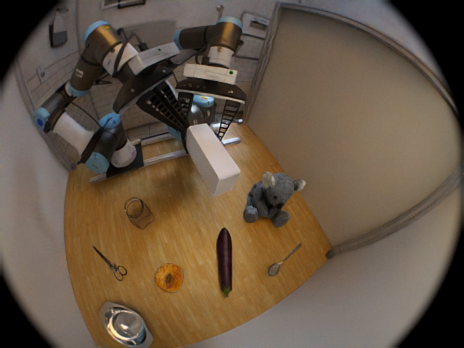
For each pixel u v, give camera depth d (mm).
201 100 513
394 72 125
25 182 165
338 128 381
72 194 430
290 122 569
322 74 347
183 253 428
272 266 437
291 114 548
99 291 273
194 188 567
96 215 421
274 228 525
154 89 219
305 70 397
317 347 92
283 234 516
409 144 163
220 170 257
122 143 476
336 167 432
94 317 201
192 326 289
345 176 405
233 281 400
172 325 279
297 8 233
